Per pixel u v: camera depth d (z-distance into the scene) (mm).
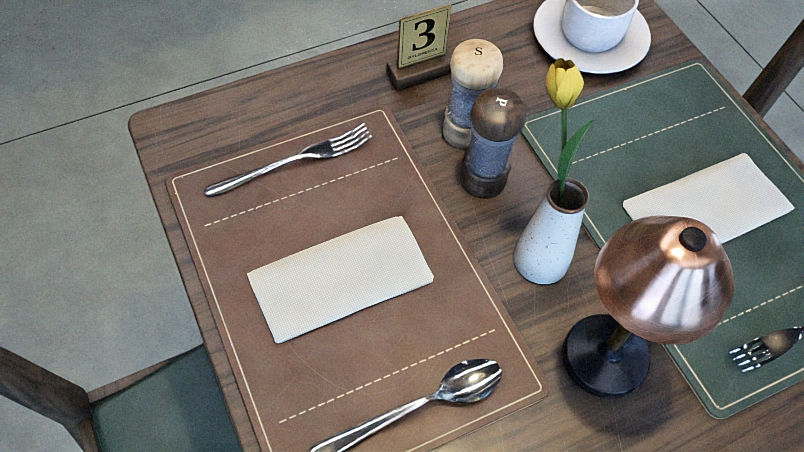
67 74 1872
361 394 685
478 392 683
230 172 811
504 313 732
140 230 1639
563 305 745
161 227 1645
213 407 972
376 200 798
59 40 1933
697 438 678
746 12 2069
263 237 769
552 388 699
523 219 797
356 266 748
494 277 759
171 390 982
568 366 699
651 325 536
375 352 707
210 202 790
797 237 790
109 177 1711
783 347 715
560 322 735
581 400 693
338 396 683
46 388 901
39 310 1531
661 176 827
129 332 1512
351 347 708
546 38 924
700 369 708
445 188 815
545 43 918
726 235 782
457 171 828
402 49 853
